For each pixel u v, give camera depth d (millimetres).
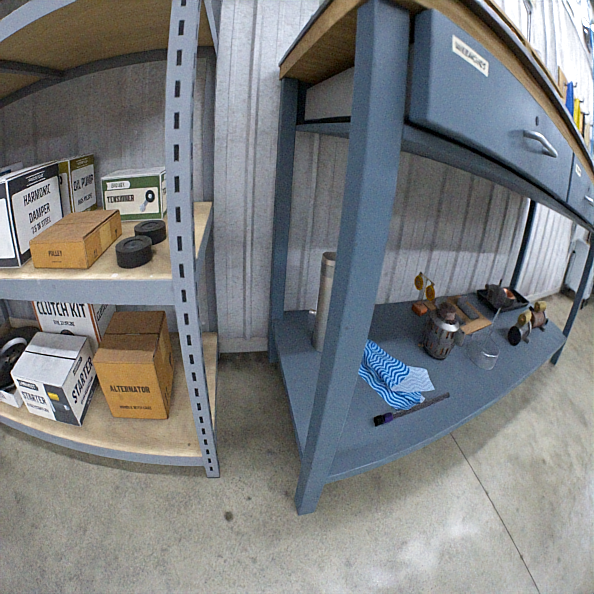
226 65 700
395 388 688
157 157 753
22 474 371
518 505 419
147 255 424
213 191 792
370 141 251
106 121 662
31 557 208
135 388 575
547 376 865
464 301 1120
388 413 599
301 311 1015
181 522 483
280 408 847
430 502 537
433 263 1150
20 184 330
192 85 311
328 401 378
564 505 310
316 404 422
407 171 951
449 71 201
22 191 340
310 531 508
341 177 909
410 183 954
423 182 980
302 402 656
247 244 906
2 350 572
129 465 571
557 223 1418
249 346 1058
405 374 740
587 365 832
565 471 410
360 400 667
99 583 272
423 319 1016
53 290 345
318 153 851
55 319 623
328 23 314
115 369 541
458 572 339
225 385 905
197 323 427
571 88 817
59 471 455
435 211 1047
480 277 1290
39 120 572
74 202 563
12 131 533
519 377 679
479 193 1072
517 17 728
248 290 969
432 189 1001
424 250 1108
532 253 1377
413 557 415
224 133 778
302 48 458
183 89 299
